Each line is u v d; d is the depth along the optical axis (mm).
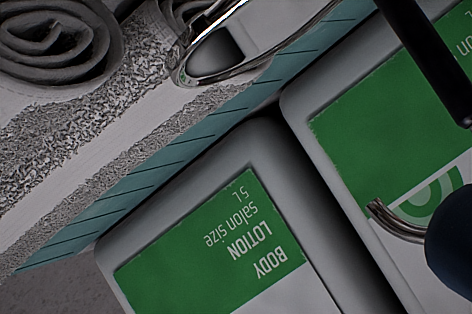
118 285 786
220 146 722
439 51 310
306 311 697
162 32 414
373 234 664
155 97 433
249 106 681
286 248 698
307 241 692
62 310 1039
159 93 431
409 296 657
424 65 311
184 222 741
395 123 643
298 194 697
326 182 684
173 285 755
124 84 429
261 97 677
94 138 448
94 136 447
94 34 379
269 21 343
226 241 724
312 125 675
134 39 421
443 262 179
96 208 701
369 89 649
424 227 323
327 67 667
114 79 428
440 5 618
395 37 637
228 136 720
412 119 636
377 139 651
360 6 611
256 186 704
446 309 641
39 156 457
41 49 349
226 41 337
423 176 638
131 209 761
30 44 345
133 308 779
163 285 760
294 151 716
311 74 675
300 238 694
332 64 664
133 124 444
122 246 778
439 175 632
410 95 635
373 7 629
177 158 700
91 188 484
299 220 694
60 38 373
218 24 313
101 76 359
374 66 647
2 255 509
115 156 463
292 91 684
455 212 179
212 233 729
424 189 638
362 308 680
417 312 656
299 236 694
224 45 340
